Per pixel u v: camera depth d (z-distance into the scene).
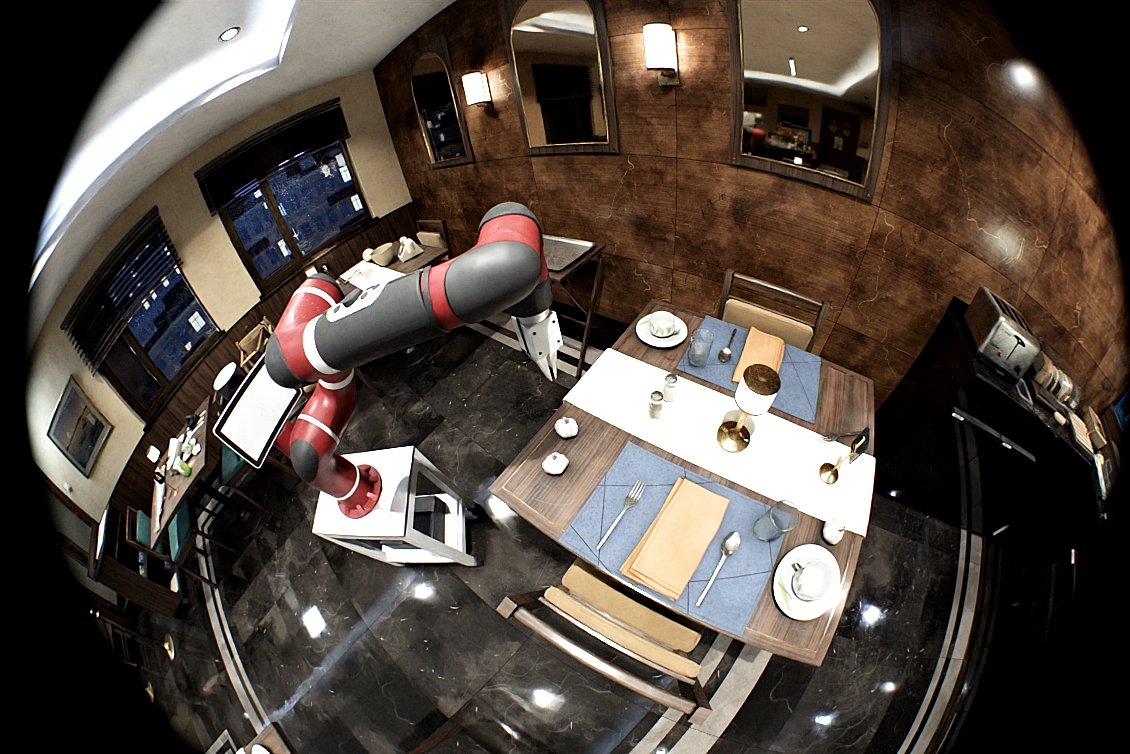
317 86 1.286
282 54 0.568
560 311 2.423
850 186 0.760
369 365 2.303
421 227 2.180
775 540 0.525
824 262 1.044
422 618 0.996
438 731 0.579
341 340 0.314
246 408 0.453
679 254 1.506
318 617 0.904
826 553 0.458
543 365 0.607
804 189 0.912
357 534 0.728
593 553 0.581
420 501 1.124
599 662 0.341
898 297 0.868
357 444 1.736
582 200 1.622
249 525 1.216
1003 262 0.376
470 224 2.365
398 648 0.870
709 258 1.415
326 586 1.047
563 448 0.778
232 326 1.530
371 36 0.957
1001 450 0.417
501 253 0.312
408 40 1.235
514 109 1.390
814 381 0.800
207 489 0.970
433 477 1.061
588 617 0.458
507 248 0.314
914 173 0.543
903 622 0.548
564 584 0.757
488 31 1.039
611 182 1.440
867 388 0.741
